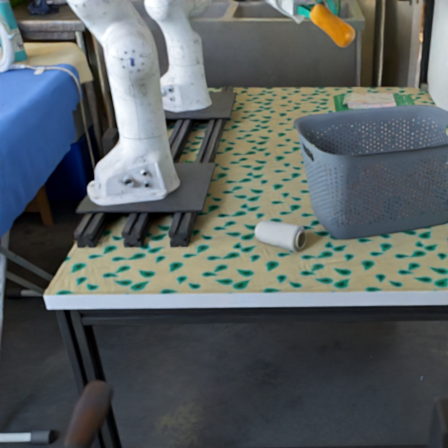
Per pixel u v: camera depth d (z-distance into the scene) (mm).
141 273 1322
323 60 2775
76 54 2272
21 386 2102
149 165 1497
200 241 1440
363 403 2043
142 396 2065
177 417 1985
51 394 2071
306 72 2801
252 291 1267
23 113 1714
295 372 2170
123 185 1504
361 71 3376
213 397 2063
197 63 2059
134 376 2148
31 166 1720
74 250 1402
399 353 2260
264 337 2335
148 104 1432
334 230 1437
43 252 2855
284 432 1934
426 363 2214
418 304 1288
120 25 1361
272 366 2196
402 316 1316
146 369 2179
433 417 489
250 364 2204
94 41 2719
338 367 2193
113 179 1489
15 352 2253
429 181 1408
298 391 2089
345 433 1932
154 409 2015
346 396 2070
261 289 1273
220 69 2784
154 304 1270
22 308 2483
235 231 1482
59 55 2265
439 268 1346
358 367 2194
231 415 1994
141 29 1360
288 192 1668
